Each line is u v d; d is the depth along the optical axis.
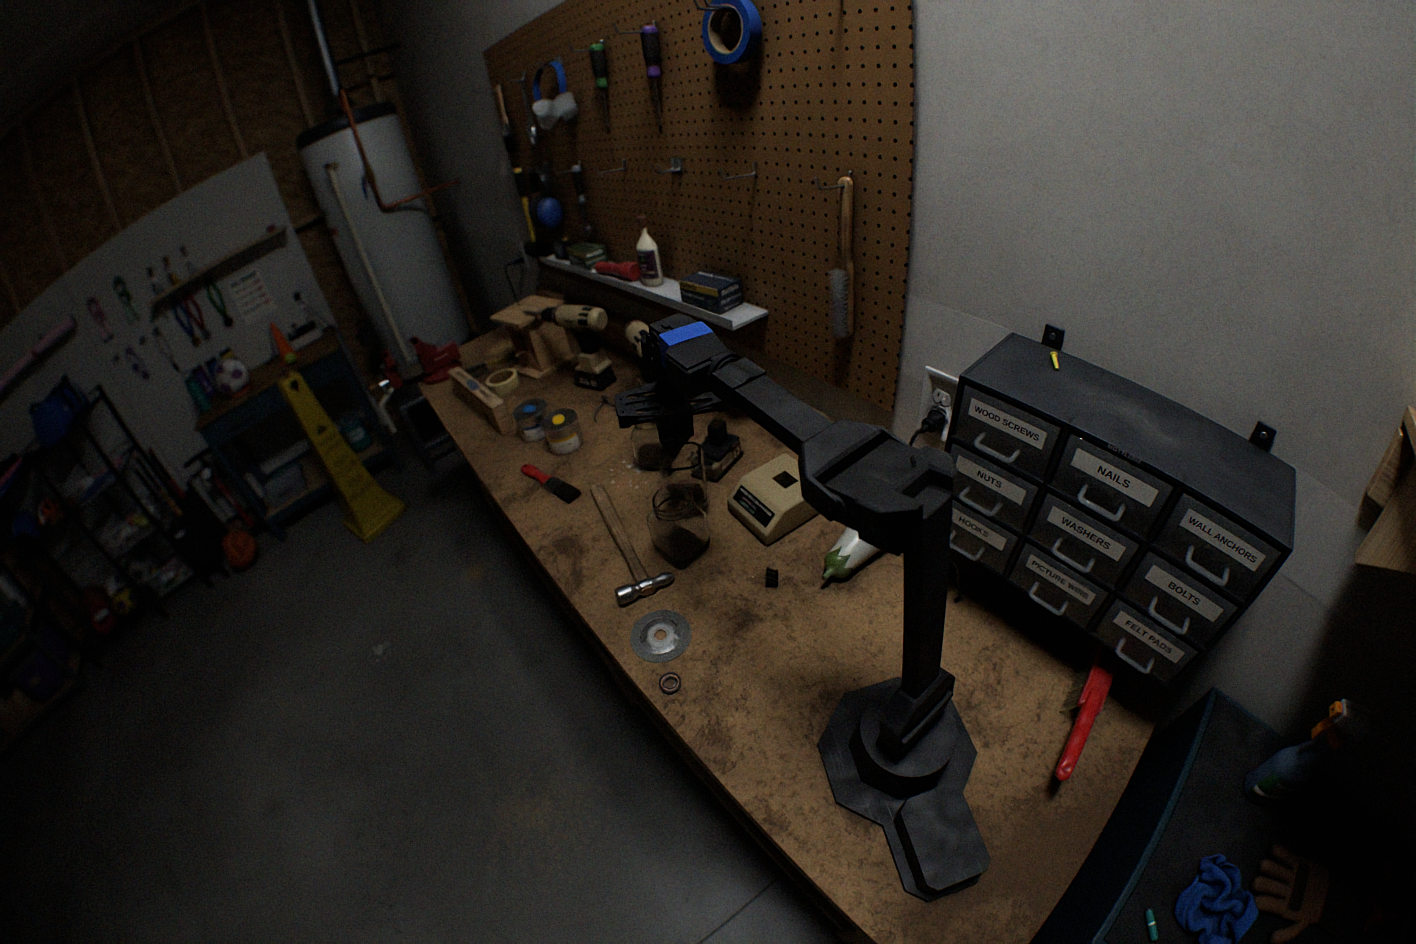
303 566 2.386
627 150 1.055
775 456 1.103
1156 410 0.466
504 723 1.648
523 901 1.200
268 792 1.456
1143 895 0.364
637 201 1.134
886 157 0.616
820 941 1.041
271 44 1.705
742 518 0.957
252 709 1.740
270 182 2.051
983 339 0.674
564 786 1.464
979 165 0.540
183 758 1.543
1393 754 0.216
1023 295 0.588
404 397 2.602
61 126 1.059
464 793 1.464
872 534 0.383
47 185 1.161
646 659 0.785
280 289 2.359
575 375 1.430
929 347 0.761
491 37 1.262
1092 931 0.370
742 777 0.629
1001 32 0.412
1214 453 0.401
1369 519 0.273
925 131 0.569
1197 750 0.467
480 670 1.821
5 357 1.283
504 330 1.883
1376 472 0.251
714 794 1.297
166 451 2.247
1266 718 0.457
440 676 1.816
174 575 2.262
